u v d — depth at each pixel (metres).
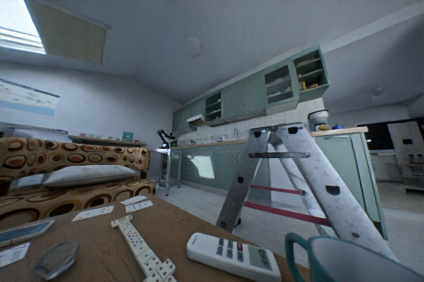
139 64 1.956
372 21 1.199
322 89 1.144
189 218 0.292
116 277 0.135
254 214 0.972
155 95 2.735
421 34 1.162
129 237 0.202
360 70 1.746
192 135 2.905
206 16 1.254
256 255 0.157
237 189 0.449
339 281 0.094
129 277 0.136
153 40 1.535
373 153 2.380
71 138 1.372
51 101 1.338
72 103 1.503
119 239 0.203
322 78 1.167
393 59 1.504
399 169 1.711
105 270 0.143
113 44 1.378
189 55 1.720
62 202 0.398
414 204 1.060
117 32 1.241
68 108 1.466
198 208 1.094
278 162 1.074
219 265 0.151
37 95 1.246
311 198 0.560
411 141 1.642
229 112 1.871
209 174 1.643
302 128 0.350
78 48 1.242
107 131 1.843
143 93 2.464
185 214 0.313
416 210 0.933
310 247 0.093
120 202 0.372
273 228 0.763
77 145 0.757
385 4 1.047
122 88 2.094
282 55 1.692
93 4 0.913
